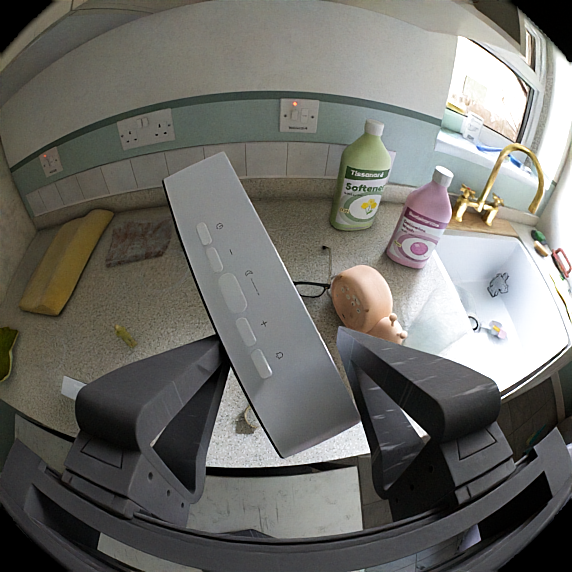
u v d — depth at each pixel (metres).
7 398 0.253
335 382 0.089
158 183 0.594
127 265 0.509
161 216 0.591
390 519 0.750
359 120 0.510
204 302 0.097
